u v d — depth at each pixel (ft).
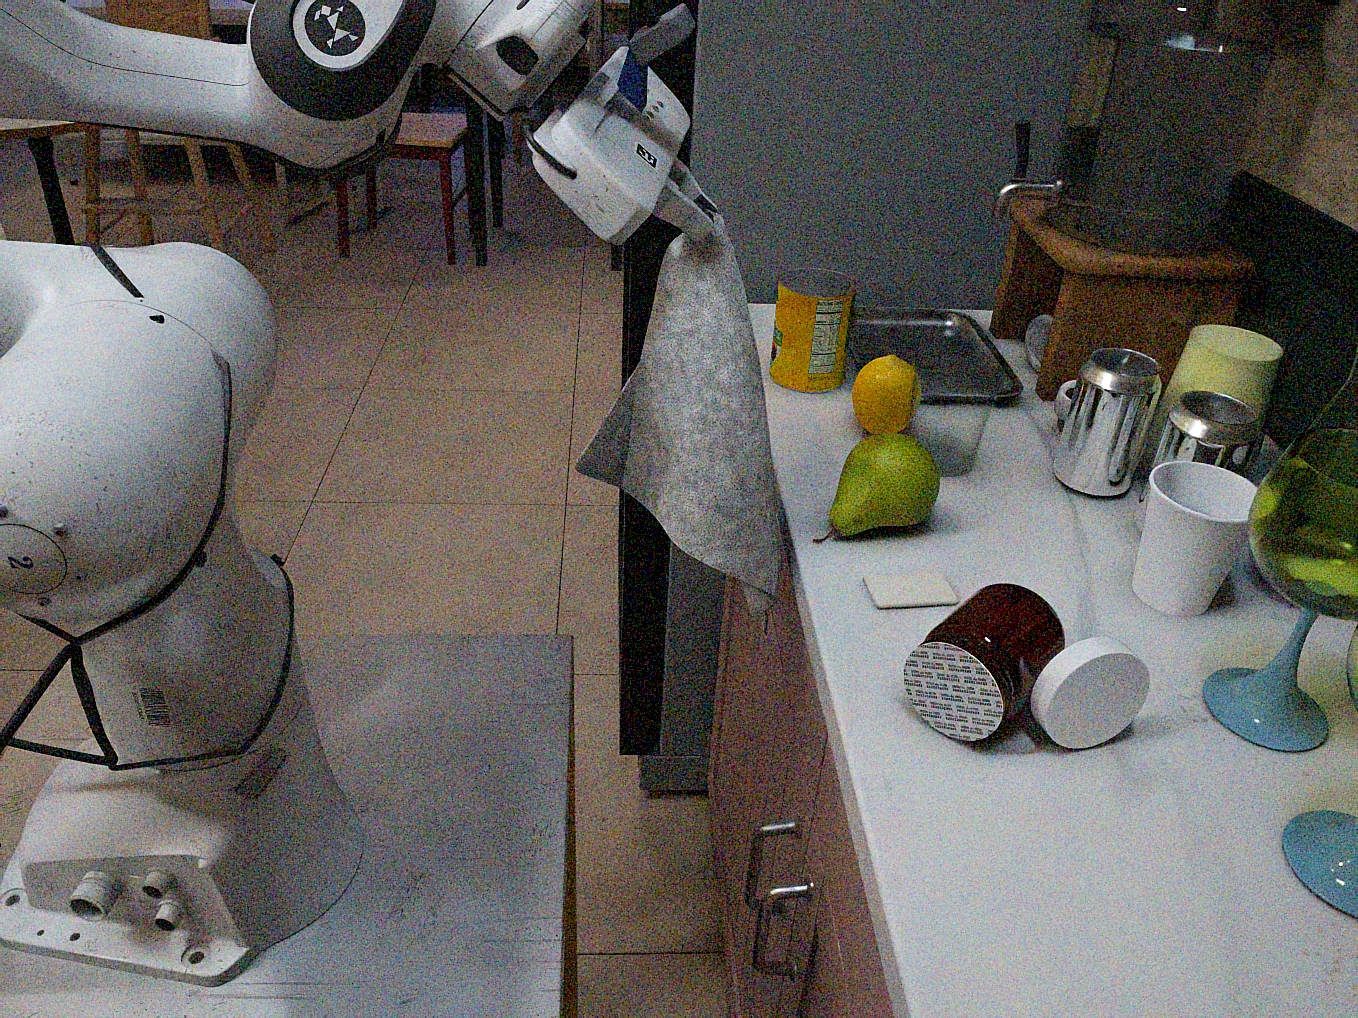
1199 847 1.862
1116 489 2.851
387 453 8.737
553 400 9.689
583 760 5.934
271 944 2.046
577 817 5.584
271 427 9.024
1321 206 3.071
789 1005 2.957
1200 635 2.388
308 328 10.841
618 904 5.133
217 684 1.750
